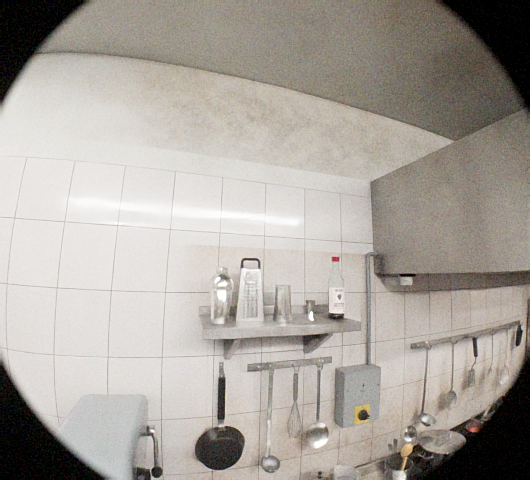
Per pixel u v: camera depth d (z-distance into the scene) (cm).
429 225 100.2
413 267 106.5
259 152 119.9
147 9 83.4
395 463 99.8
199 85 115.7
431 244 98.7
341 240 126.8
